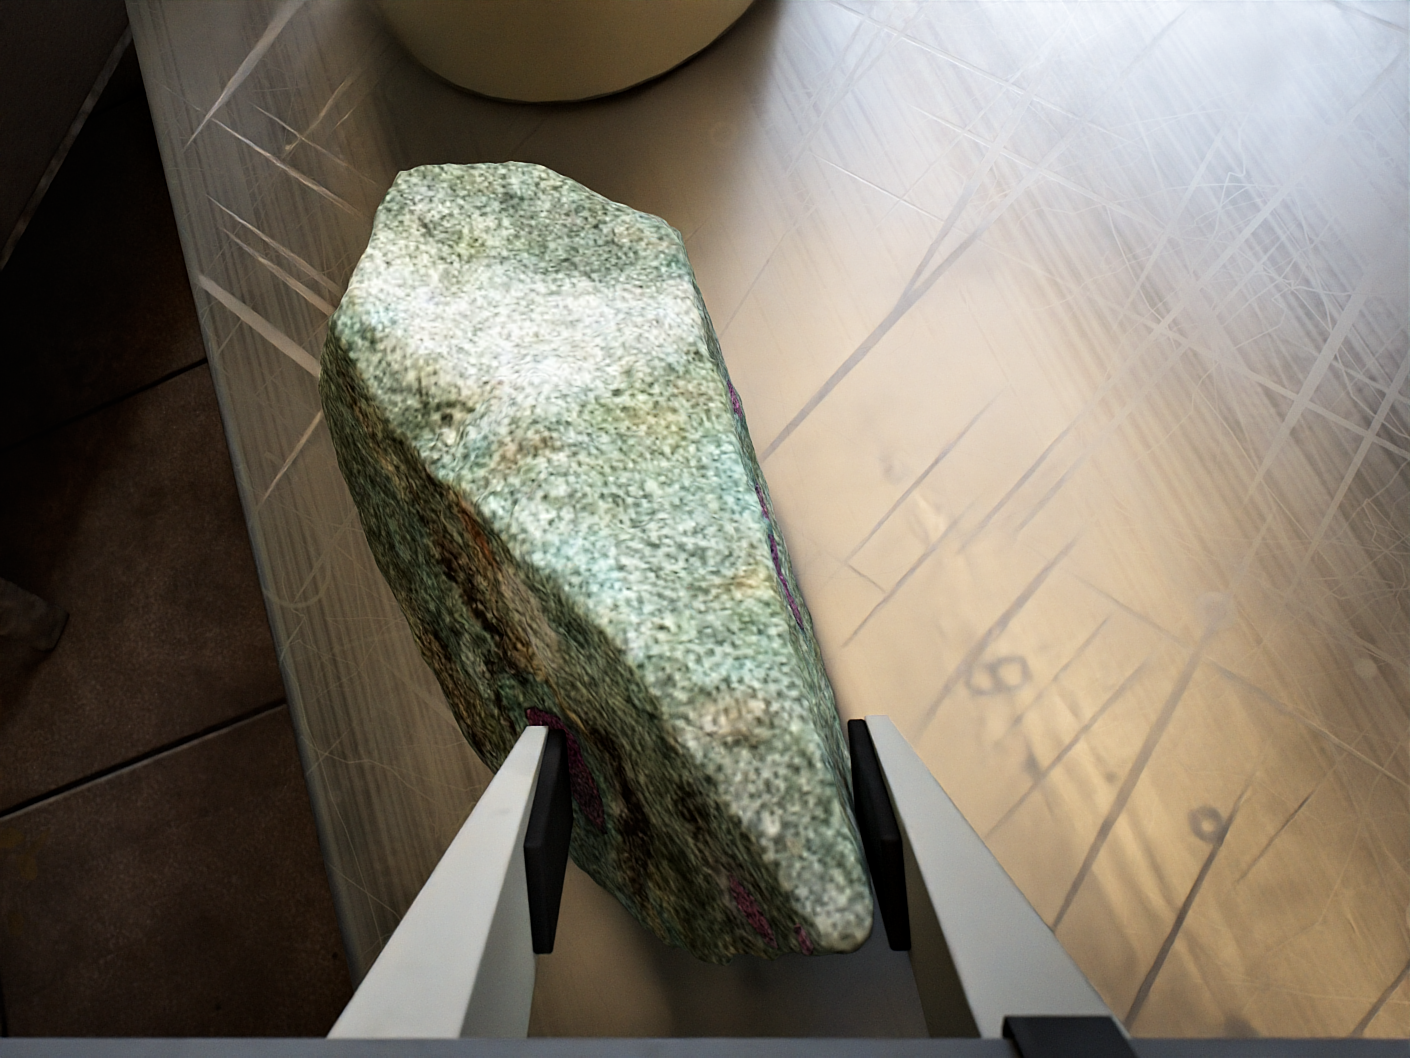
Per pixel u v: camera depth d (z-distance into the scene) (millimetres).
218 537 1296
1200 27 294
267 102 364
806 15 325
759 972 252
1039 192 291
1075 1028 85
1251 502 256
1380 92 278
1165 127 288
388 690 293
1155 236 280
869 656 266
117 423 1379
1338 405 258
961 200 296
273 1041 93
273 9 375
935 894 136
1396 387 256
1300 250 271
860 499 278
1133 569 258
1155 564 257
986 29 309
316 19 370
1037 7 307
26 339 1454
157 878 1188
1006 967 121
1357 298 264
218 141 364
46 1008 1174
